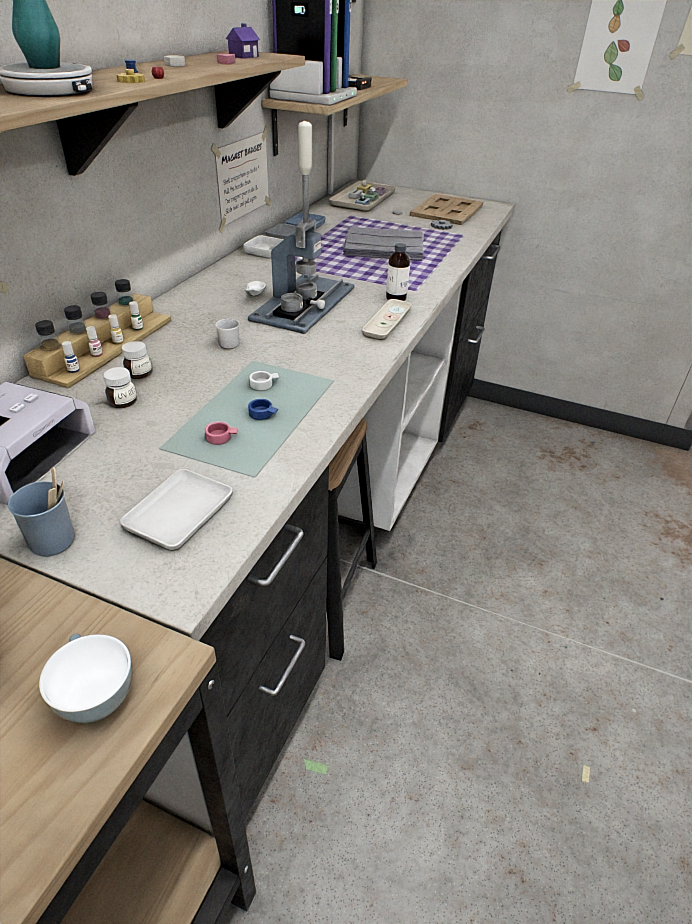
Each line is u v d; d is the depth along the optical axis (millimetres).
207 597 834
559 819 1470
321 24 1640
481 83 2183
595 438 2692
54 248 1242
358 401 1224
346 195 2313
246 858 1182
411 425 2447
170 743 734
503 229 2434
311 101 1737
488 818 1467
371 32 2230
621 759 1588
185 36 1419
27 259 1190
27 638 775
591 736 1634
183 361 1323
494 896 1343
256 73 1353
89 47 1190
